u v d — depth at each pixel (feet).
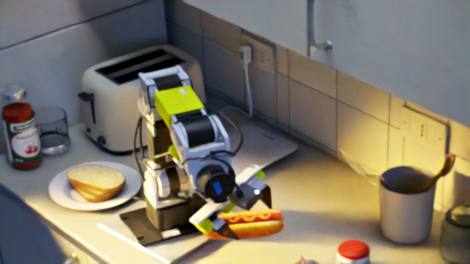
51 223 8.163
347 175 8.488
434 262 7.557
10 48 8.654
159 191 7.677
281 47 8.647
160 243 7.771
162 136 7.436
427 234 7.759
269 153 8.685
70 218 8.137
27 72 8.846
